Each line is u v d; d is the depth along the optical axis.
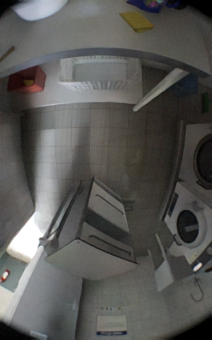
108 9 0.125
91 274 0.519
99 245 0.460
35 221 1.533
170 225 1.088
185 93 0.773
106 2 0.111
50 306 0.630
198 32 0.118
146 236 1.546
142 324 0.518
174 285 0.883
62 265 0.495
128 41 0.169
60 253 0.443
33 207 1.423
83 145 1.149
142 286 1.134
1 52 0.160
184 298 0.720
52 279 1.023
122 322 0.587
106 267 0.474
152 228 1.486
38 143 1.153
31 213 1.355
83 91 0.790
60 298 0.774
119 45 0.175
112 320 0.628
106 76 0.740
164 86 0.398
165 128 1.057
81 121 1.075
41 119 1.070
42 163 1.224
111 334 0.423
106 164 1.202
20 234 1.726
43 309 0.563
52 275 1.086
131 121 1.057
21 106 0.822
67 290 0.910
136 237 1.552
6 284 1.326
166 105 0.979
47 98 0.807
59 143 1.149
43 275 1.044
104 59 0.658
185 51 0.159
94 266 0.473
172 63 0.195
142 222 1.444
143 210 1.375
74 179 1.268
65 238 0.529
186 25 0.116
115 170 1.219
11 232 0.891
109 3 0.113
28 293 0.702
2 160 0.863
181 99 0.938
